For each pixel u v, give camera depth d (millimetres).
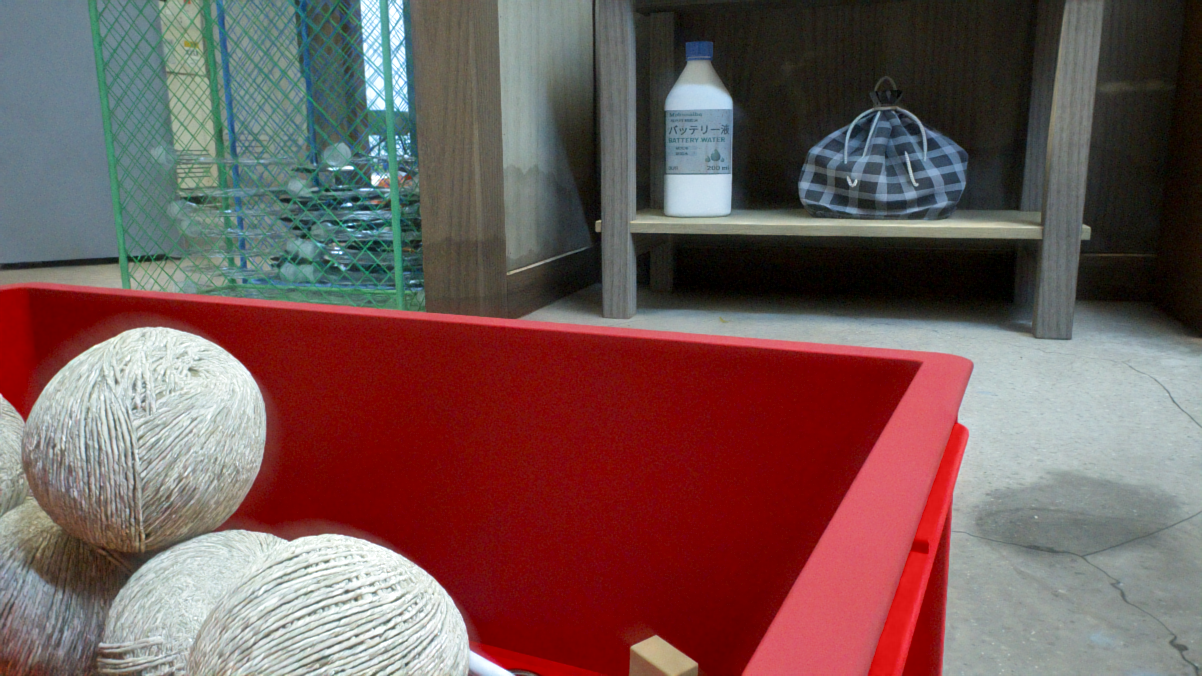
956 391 293
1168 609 490
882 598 161
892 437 248
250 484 380
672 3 1382
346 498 464
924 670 304
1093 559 548
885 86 1438
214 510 362
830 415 353
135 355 350
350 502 463
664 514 390
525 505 419
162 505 347
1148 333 1172
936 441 245
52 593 360
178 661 322
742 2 1382
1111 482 669
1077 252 1115
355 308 456
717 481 378
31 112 1878
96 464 333
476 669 405
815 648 146
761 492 370
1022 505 628
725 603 385
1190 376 961
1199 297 1160
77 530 346
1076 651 450
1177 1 1306
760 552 375
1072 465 704
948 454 310
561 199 1457
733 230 1239
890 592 164
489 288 1211
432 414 433
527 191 1324
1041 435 776
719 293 1523
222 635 274
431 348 427
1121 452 732
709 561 385
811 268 1523
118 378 342
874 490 211
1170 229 1301
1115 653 449
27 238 1910
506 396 414
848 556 178
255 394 379
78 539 371
